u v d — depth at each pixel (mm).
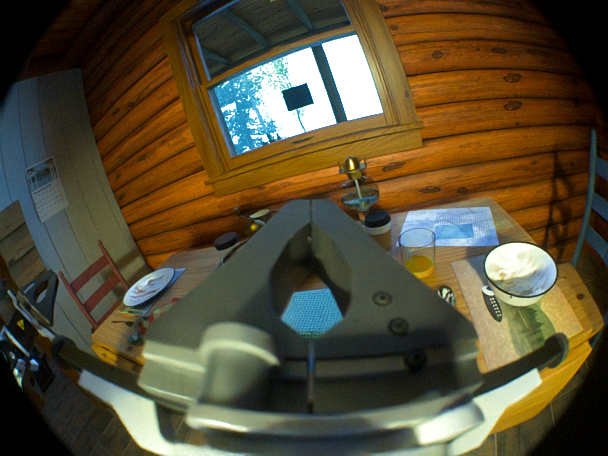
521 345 235
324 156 1112
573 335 172
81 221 1281
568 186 779
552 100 644
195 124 1175
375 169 1102
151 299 761
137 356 495
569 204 822
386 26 766
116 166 1496
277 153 1228
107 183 1539
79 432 704
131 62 1096
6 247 626
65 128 1115
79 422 799
